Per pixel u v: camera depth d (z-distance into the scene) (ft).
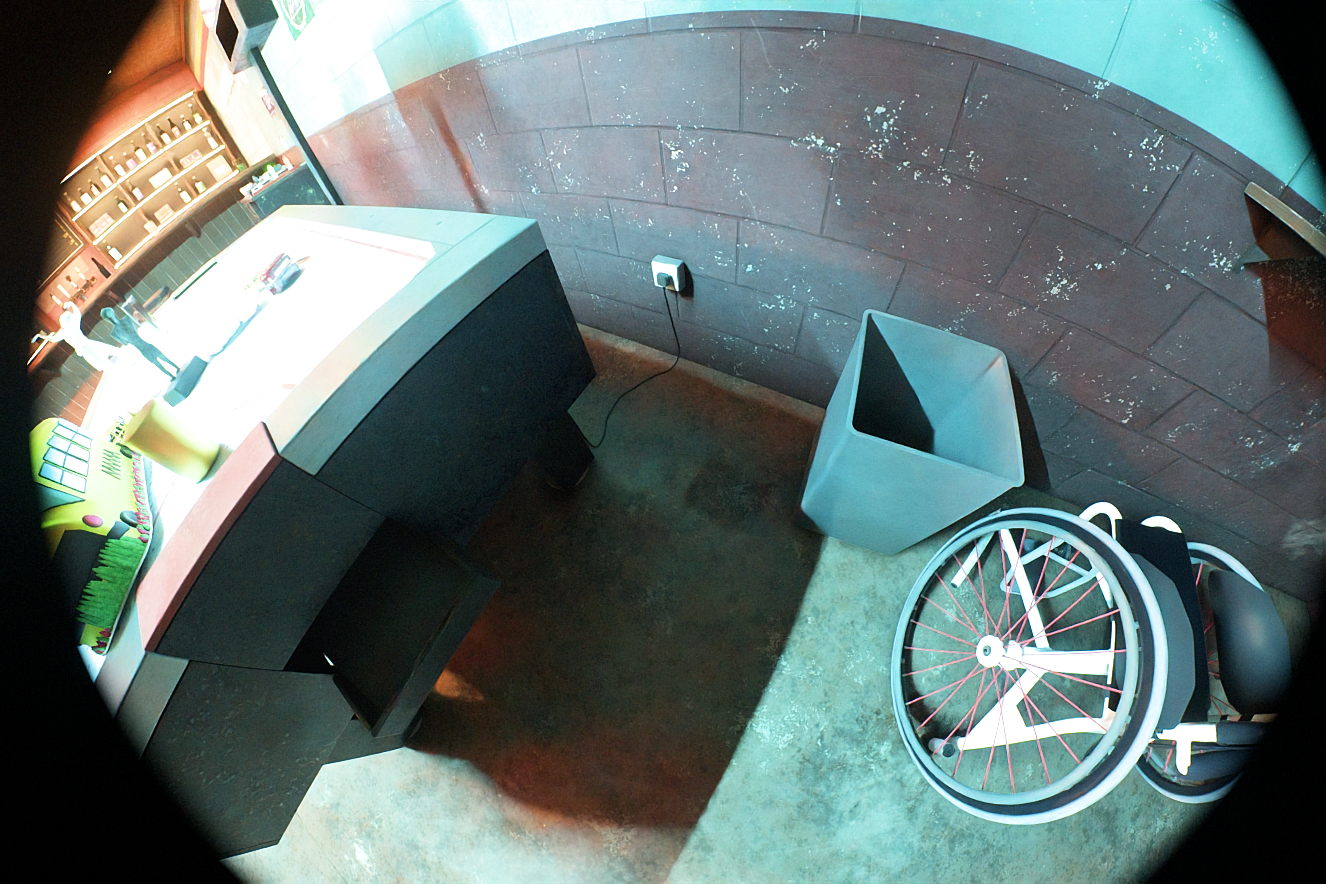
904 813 1.603
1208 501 1.761
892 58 1.378
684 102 2.095
